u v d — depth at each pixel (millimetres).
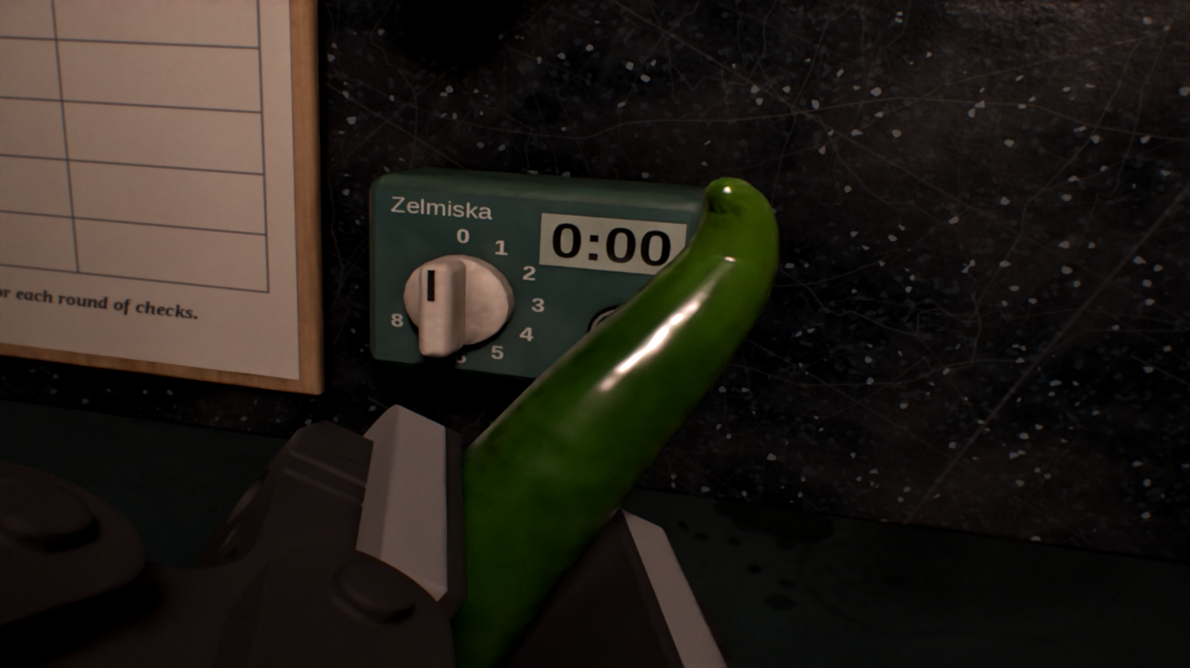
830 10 258
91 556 54
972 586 1242
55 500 54
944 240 267
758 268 100
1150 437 268
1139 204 253
